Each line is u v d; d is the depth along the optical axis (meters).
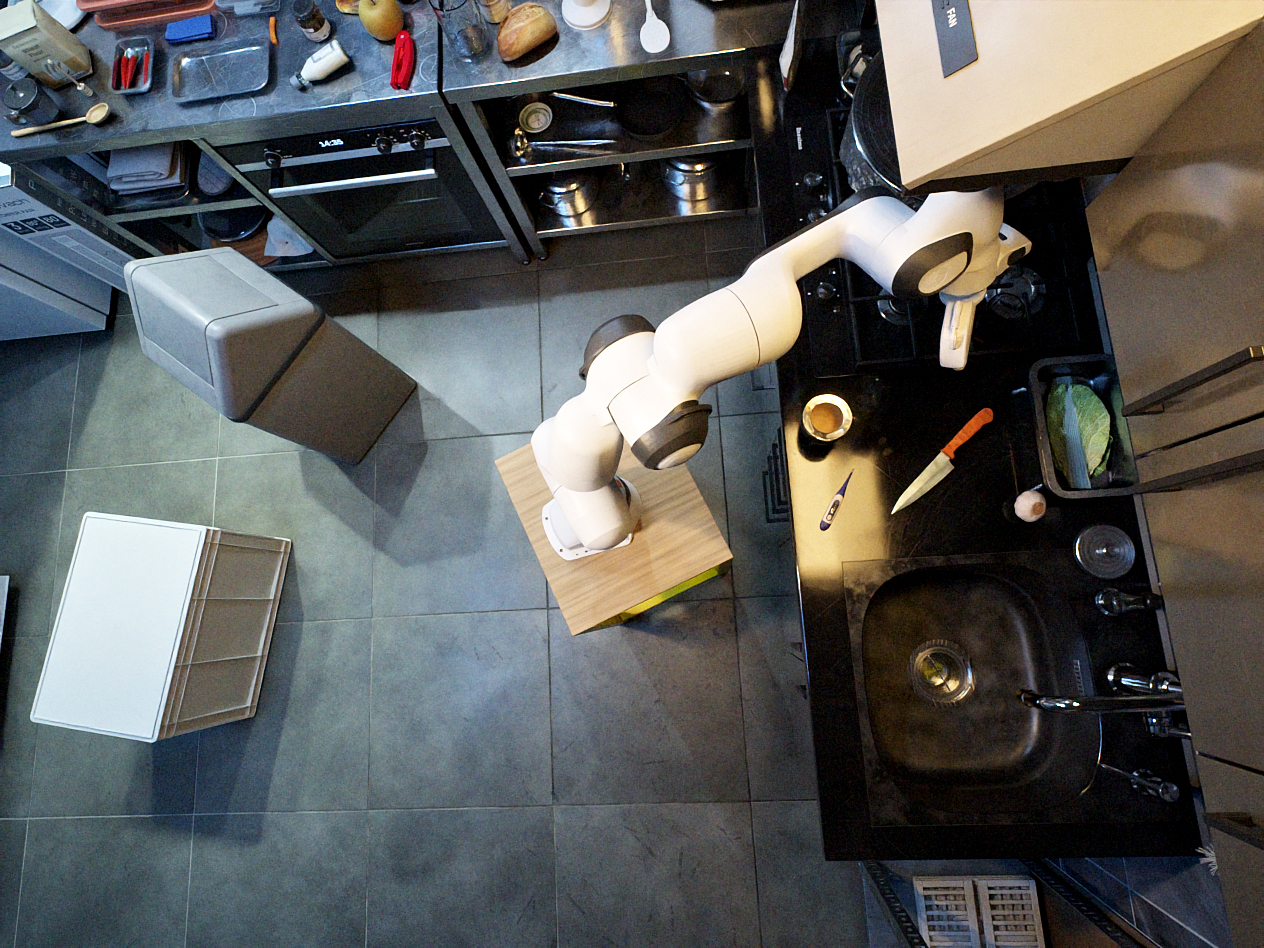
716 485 2.256
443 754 2.196
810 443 1.358
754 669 2.134
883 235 0.898
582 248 2.476
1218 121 0.591
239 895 2.188
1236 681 0.620
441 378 2.444
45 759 2.350
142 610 1.957
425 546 2.334
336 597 2.337
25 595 2.476
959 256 0.874
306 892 2.166
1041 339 1.342
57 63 1.713
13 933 2.250
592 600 1.508
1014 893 1.803
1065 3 0.643
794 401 1.384
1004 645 1.438
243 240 2.396
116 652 1.942
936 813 1.215
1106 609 1.234
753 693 2.121
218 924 2.179
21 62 1.685
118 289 2.677
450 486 2.364
